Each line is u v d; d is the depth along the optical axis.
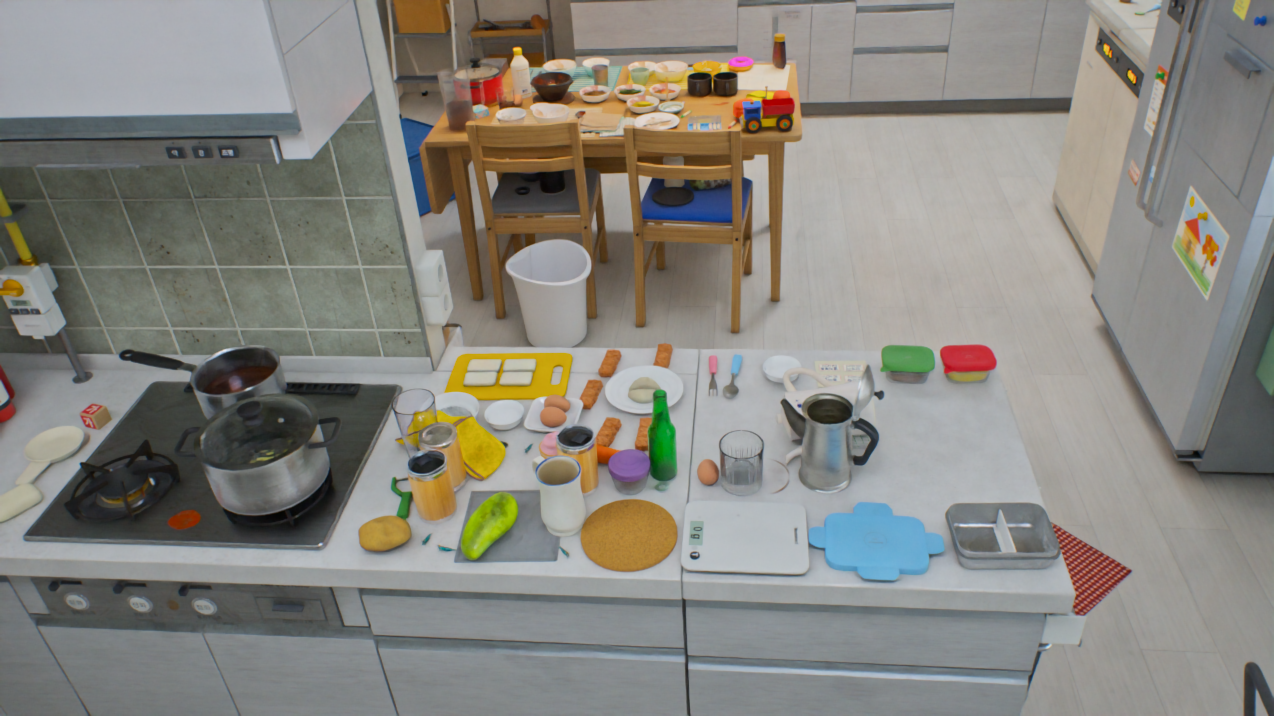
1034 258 4.188
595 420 2.071
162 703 2.095
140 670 2.035
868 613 1.728
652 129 3.449
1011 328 3.770
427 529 1.832
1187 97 2.932
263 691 2.035
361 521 1.860
